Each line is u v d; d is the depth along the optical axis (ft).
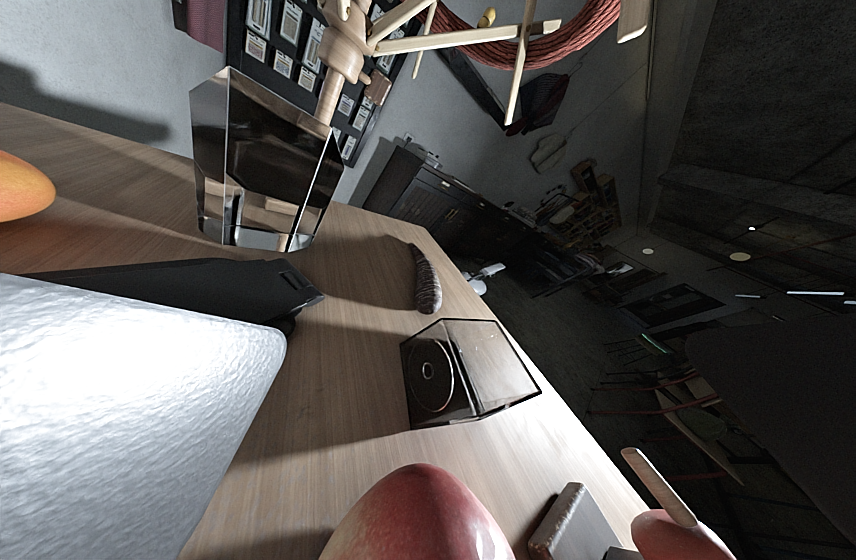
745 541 3.218
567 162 8.181
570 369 5.800
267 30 2.948
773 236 10.981
